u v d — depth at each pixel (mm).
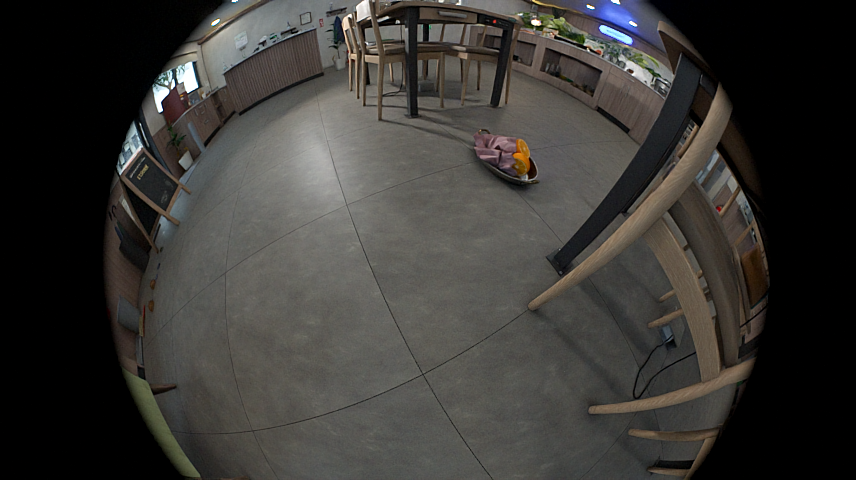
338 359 443
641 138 1470
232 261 552
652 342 447
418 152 845
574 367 440
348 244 603
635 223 213
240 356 397
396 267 572
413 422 381
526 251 613
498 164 779
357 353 455
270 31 1216
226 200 726
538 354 464
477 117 1083
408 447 347
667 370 375
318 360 435
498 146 754
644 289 555
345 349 457
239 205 699
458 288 549
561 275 572
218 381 331
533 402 402
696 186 247
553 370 441
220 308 458
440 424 381
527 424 373
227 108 1863
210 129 1444
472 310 521
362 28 896
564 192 772
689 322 138
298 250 587
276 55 1425
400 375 436
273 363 411
